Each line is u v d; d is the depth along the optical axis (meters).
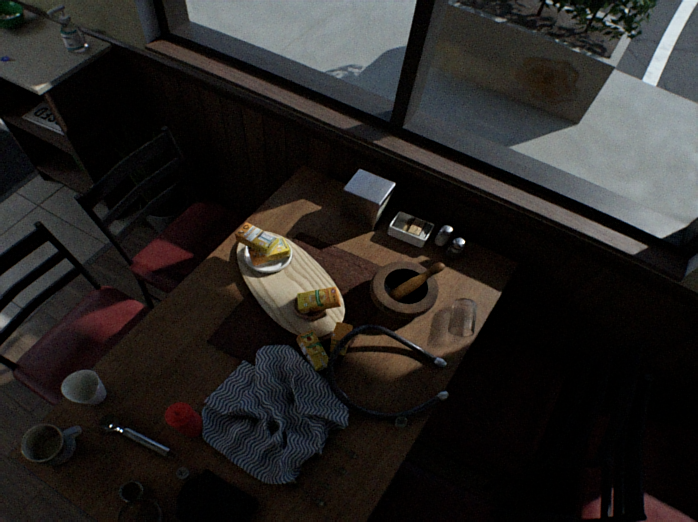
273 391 1.206
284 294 1.345
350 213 1.484
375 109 1.505
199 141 1.998
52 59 1.672
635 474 1.093
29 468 1.088
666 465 1.421
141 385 1.211
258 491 1.101
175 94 1.813
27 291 2.117
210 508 1.057
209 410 1.186
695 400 1.671
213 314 1.324
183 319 1.311
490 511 1.335
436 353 1.304
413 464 1.402
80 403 1.178
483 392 1.514
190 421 1.034
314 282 1.372
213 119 1.818
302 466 1.135
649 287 1.361
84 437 1.136
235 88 1.612
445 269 1.448
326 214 1.530
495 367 1.560
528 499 1.792
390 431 1.189
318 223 1.510
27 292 2.114
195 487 1.080
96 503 1.061
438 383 1.260
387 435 1.184
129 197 1.554
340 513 1.087
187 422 1.023
